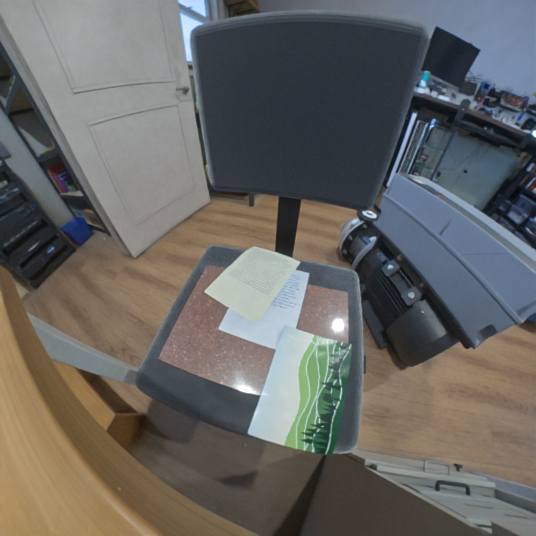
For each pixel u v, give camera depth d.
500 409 0.450
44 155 0.811
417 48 0.113
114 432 0.403
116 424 0.413
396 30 0.106
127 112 0.646
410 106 1.133
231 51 0.172
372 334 0.796
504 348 0.642
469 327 0.351
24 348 0.062
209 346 0.325
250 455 0.503
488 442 0.381
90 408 0.395
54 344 0.174
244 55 0.176
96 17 0.287
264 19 0.133
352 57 0.149
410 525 0.117
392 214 0.619
